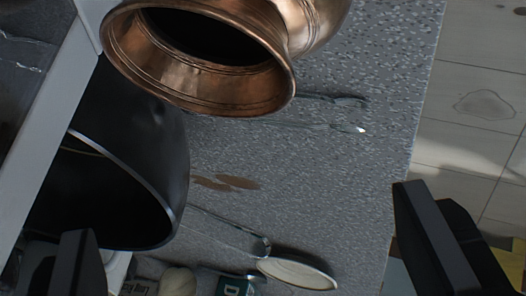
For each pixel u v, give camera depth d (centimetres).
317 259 75.9
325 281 78.0
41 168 35.3
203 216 76.8
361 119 48.5
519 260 260.8
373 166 53.7
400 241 16.7
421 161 241.1
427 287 14.6
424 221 14.8
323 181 59.0
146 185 47.4
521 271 259.4
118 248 64.4
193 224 80.3
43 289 15.8
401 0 37.1
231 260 87.0
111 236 65.8
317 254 74.6
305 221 67.9
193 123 58.1
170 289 94.5
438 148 230.2
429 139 227.4
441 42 185.1
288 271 80.6
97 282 16.8
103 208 68.4
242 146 58.6
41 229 69.4
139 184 66.4
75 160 71.4
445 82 199.0
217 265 91.0
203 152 62.4
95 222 67.9
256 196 66.8
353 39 41.3
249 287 90.1
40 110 34.3
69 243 16.4
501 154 220.4
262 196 66.3
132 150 46.4
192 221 79.5
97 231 67.2
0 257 32.8
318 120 50.7
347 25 40.4
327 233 68.5
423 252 14.4
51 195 71.1
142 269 106.8
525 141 210.1
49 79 34.6
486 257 14.1
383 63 42.3
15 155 32.6
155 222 61.8
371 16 39.0
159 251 94.9
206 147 61.3
